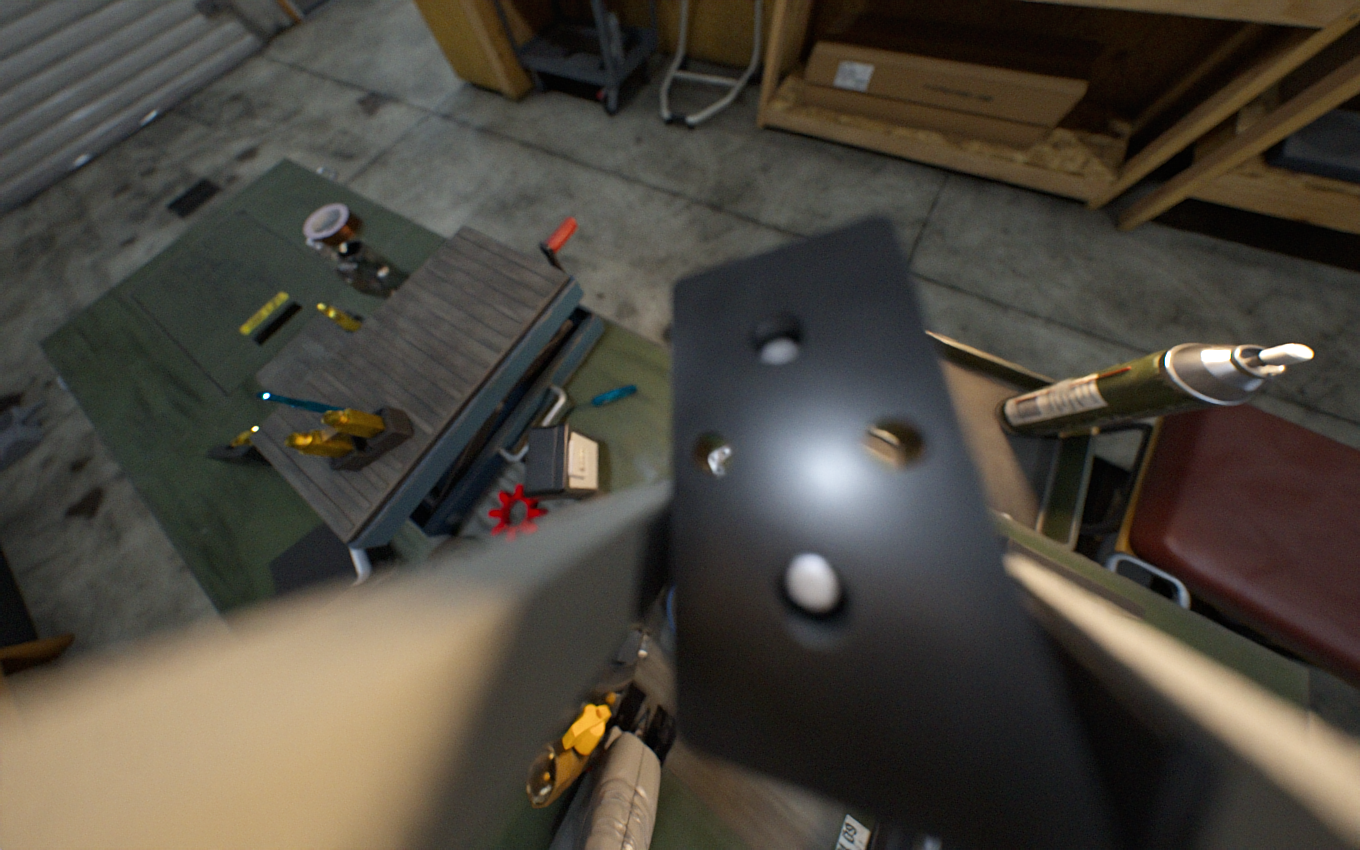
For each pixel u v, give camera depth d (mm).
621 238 1308
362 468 309
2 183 1930
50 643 928
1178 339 917
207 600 959
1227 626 662
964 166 1187
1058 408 357
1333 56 843
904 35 1149
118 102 2101
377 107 1929
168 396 549
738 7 1450
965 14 1143
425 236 626
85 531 1092
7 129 1875
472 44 1601
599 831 196
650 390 451
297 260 643
